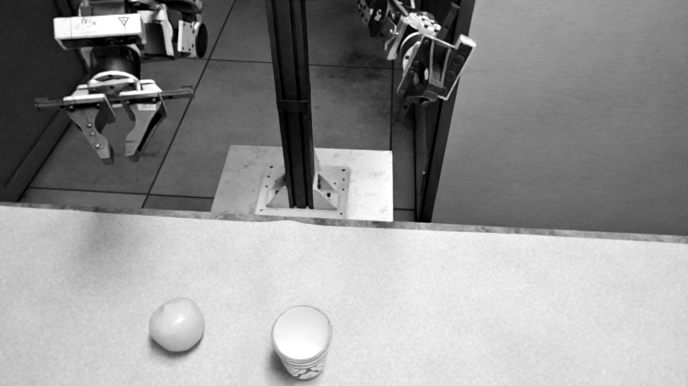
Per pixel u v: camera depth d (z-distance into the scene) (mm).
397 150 2118
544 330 771
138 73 628
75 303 790
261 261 837
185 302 718
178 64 2502
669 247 880
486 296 805
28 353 735
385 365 730
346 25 2770
